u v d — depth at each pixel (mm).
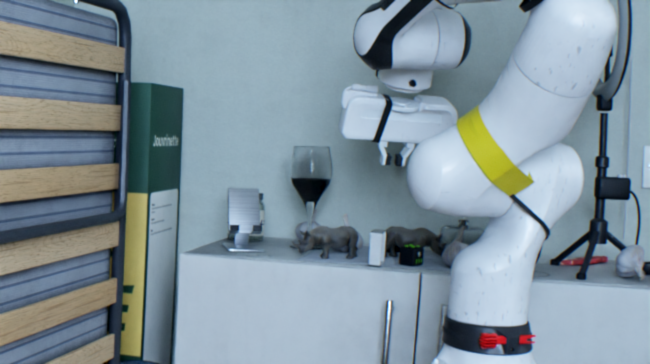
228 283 1736
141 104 1956
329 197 2038
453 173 1155
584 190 1777
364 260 1712
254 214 1867
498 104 1108
